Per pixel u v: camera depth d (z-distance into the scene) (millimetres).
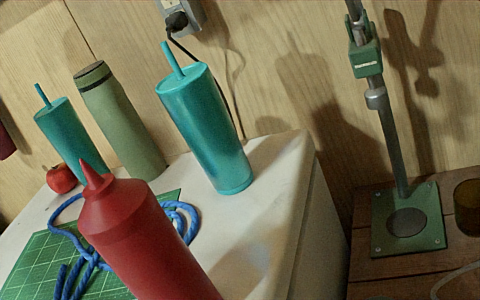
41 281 657
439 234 691
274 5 729
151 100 922
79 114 1002
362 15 581
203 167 642
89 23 843
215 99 589
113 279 591
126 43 851
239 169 640
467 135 773
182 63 847
